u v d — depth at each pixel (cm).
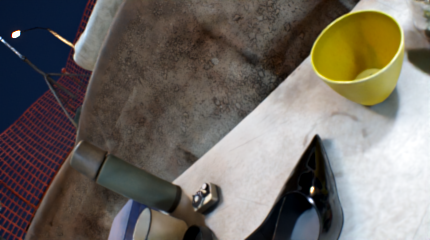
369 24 11.1
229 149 32.1
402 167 7.9
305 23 64.6
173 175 119.2
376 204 8.6
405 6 10.2
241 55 77.9
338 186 12.7
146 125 112.8
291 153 19.9
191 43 78.0
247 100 83.7
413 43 9.2
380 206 8.2
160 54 81.7
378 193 8.9
